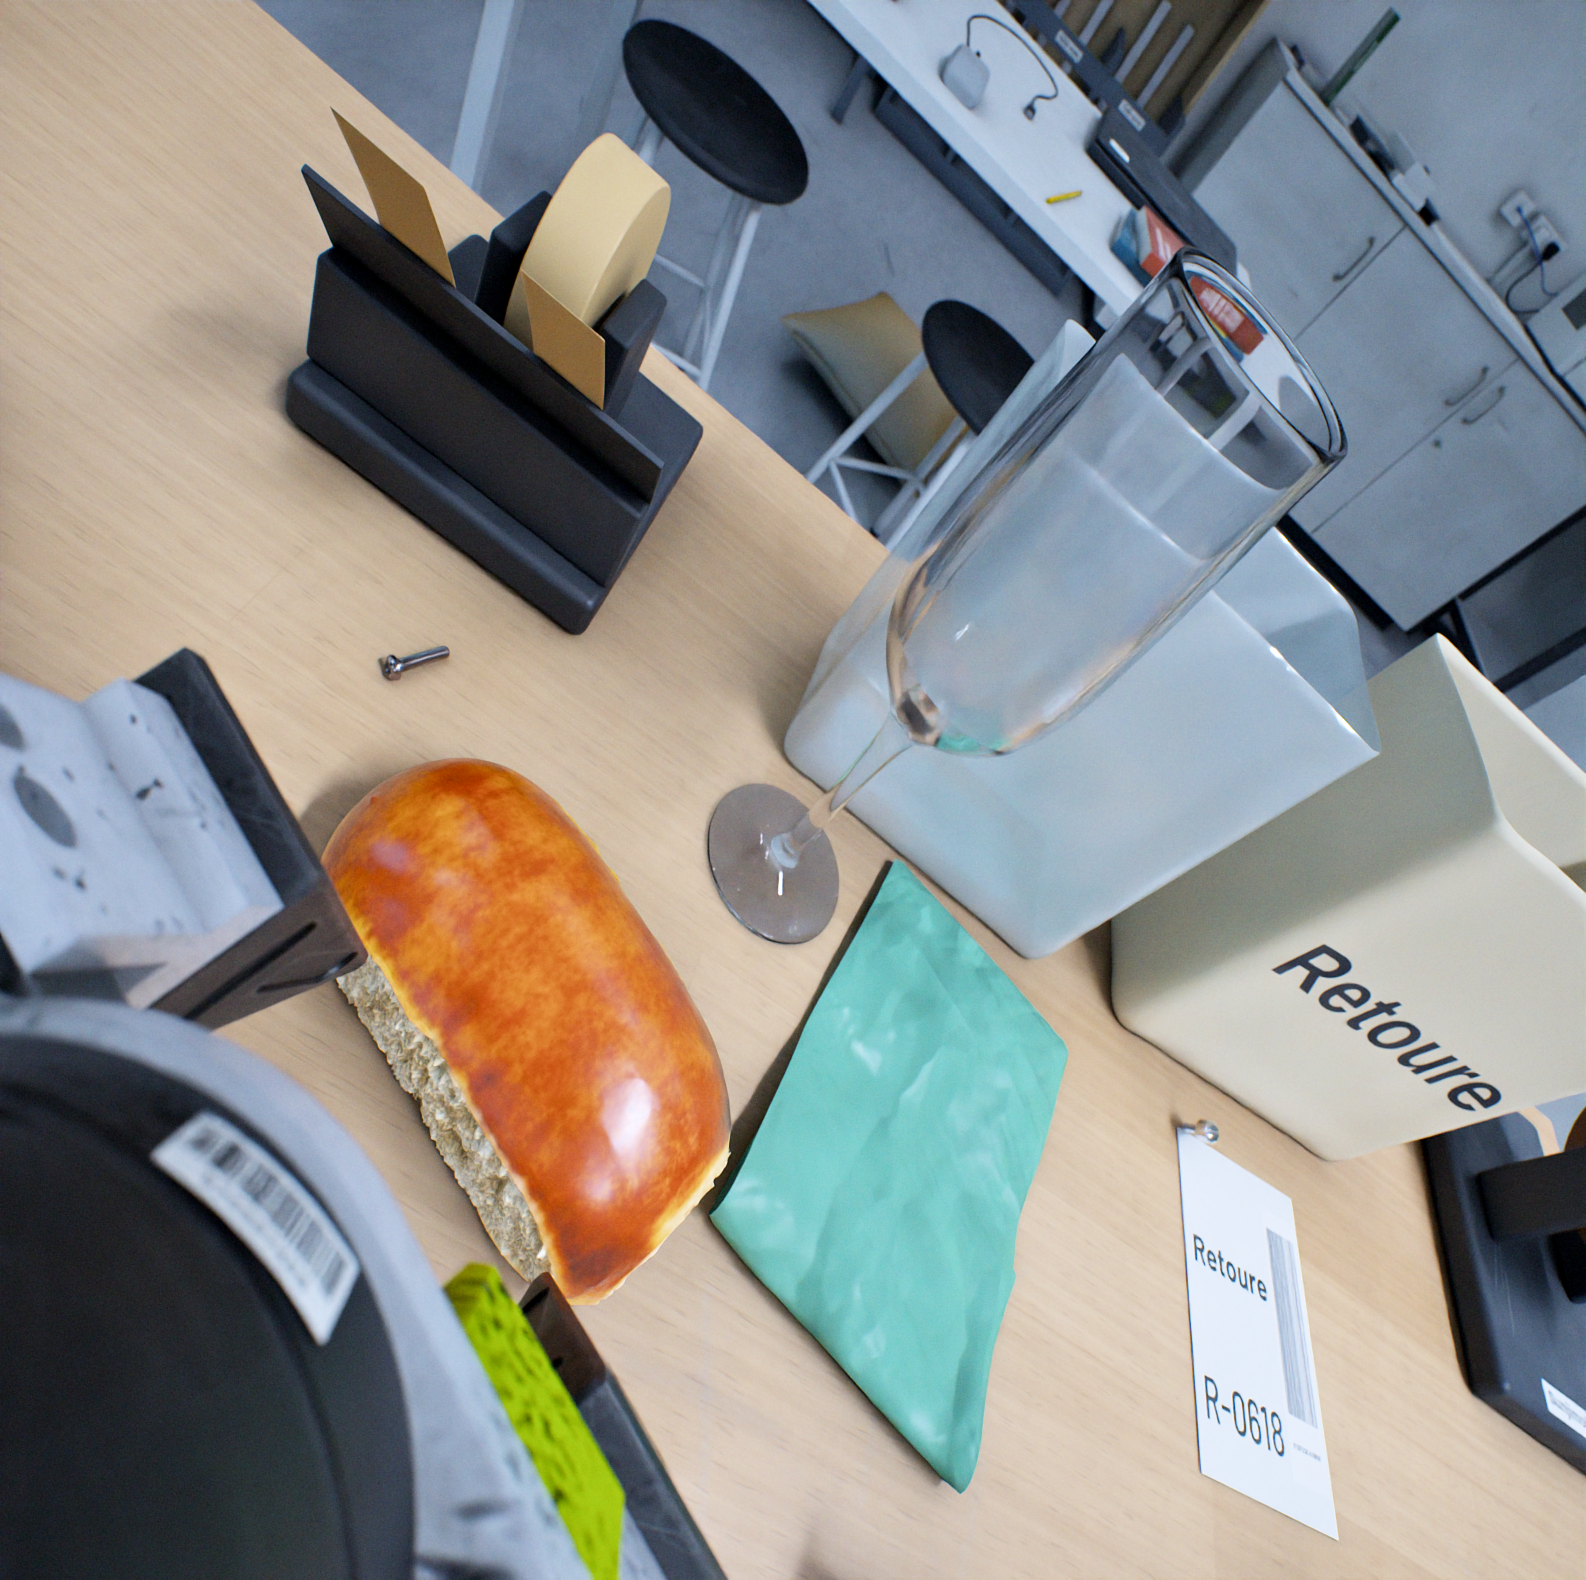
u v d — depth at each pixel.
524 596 0.325
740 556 0.407
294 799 0.254
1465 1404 0.421
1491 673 3.549
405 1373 0.056
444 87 1.893
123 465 0.270
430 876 0.214
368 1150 0.226
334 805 0.260
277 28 0.394
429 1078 0.215
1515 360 3.037
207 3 0.377
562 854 0.232
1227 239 1.634
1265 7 2.797
